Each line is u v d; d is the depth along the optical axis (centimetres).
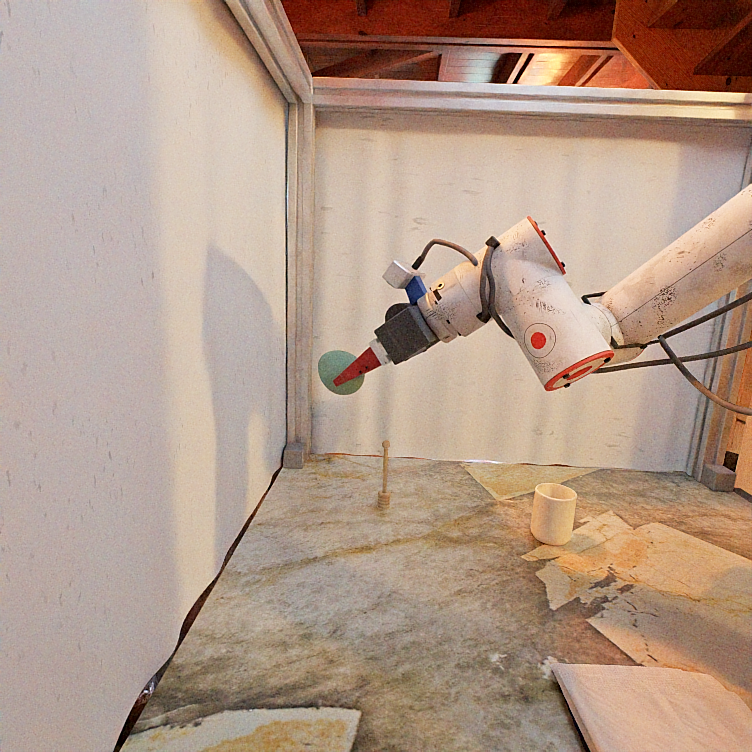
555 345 49.9
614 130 82.6
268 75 69.9
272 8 52.9
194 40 44.1
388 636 48.7
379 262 88.8
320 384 93.1
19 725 26.8
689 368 91.0
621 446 95.0
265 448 77.6
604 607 54.5
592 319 51.6
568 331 49.7
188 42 43.0
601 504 79.7
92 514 32.2
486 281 54.6
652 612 54.1
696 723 39.1
